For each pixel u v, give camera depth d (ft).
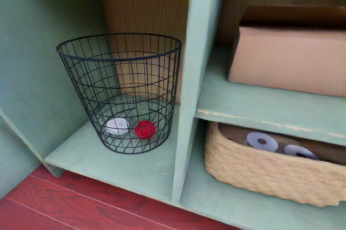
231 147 1.001
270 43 0.697
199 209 1.133
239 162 1.068
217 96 0.729
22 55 1.153
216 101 0.692
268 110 0.638
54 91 1.453
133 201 1.507
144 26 1.805
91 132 1.789
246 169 1.097
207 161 1.296
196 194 1.222
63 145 1.623
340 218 1.095
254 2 1.392
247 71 0.800
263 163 0.985
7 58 1.073
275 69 0.752
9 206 1.460
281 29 0.861
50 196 1.538
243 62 0.781
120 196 1.545
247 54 0.753
